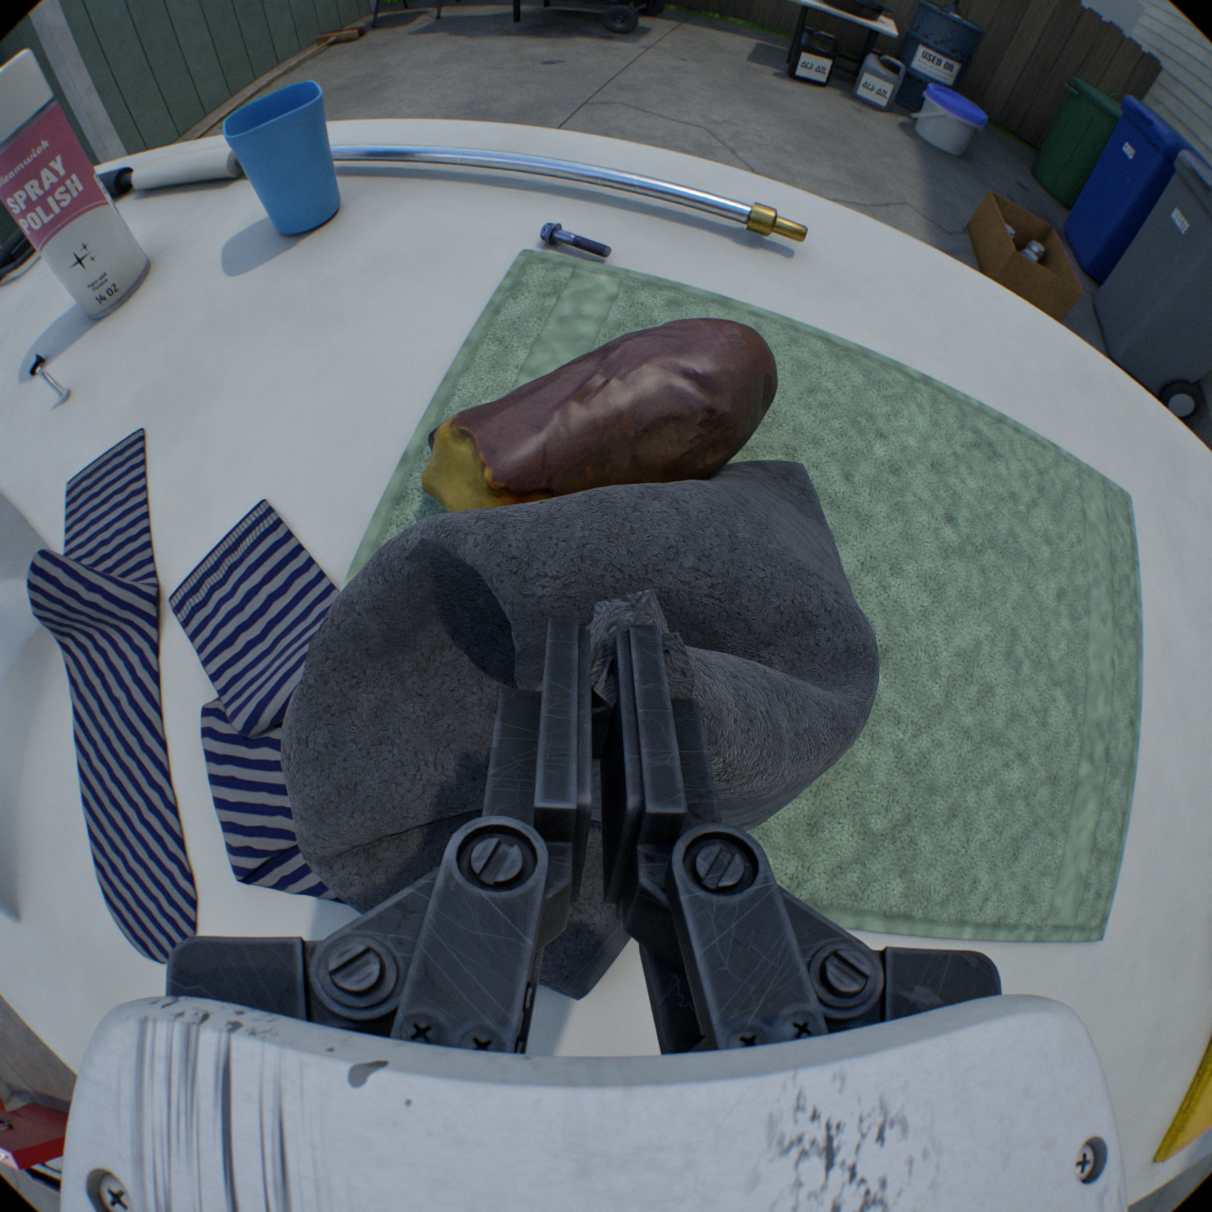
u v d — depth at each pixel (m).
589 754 0.075
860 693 0.165
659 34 1.837
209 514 0.238
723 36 1.895
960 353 0.295
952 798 0.217
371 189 0.310
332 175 0.270
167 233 0.303
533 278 0.280
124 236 0.246
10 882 0.171
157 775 0.200
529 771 0.080
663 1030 0.064
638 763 0.075
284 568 0.230
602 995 0.193
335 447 0.250
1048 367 0.303
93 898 0.180
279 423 0.253
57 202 0.171
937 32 1.297
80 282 0.236
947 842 0.211
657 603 0.117
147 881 0.186
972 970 0.057
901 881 0.206
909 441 0.265
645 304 0.278
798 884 0.205
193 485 0.242
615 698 0.091
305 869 0.197
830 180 1.453
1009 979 0.195
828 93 1.731
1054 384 0.299
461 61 1.651
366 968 0.051
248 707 0.197
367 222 0.299
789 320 0.282
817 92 1.720
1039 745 0.225
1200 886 0.205
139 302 0.280
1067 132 1.376
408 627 0.192
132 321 0.274
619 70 1.637
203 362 0.264
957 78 1.508
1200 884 0.205
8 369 0.265
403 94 1.540
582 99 1.527
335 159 0.305
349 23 1.942
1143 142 0.858
